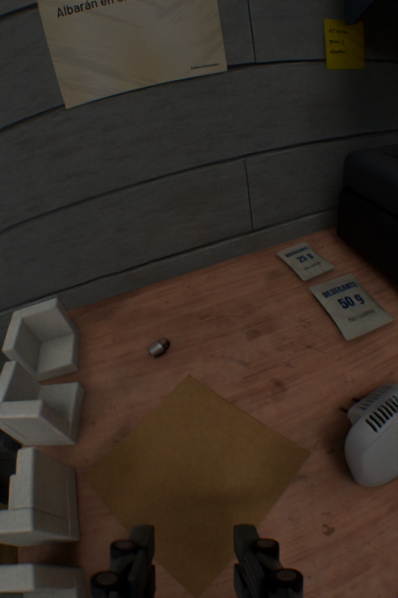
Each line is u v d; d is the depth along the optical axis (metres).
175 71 0.320
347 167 0.405
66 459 0.254
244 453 0.249
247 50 0.331
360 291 0.382
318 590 0.142
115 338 0.391
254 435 0.262
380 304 0.372
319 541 0.175
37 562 0.163
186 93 0.342
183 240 0.461
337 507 0.195
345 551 0.163
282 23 0.320
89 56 0.277
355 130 0.447
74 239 0.398
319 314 0.378
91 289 0.453
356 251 0.453
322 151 0.451
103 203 0.386
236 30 0.312
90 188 0.369
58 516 0.179
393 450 0.184
